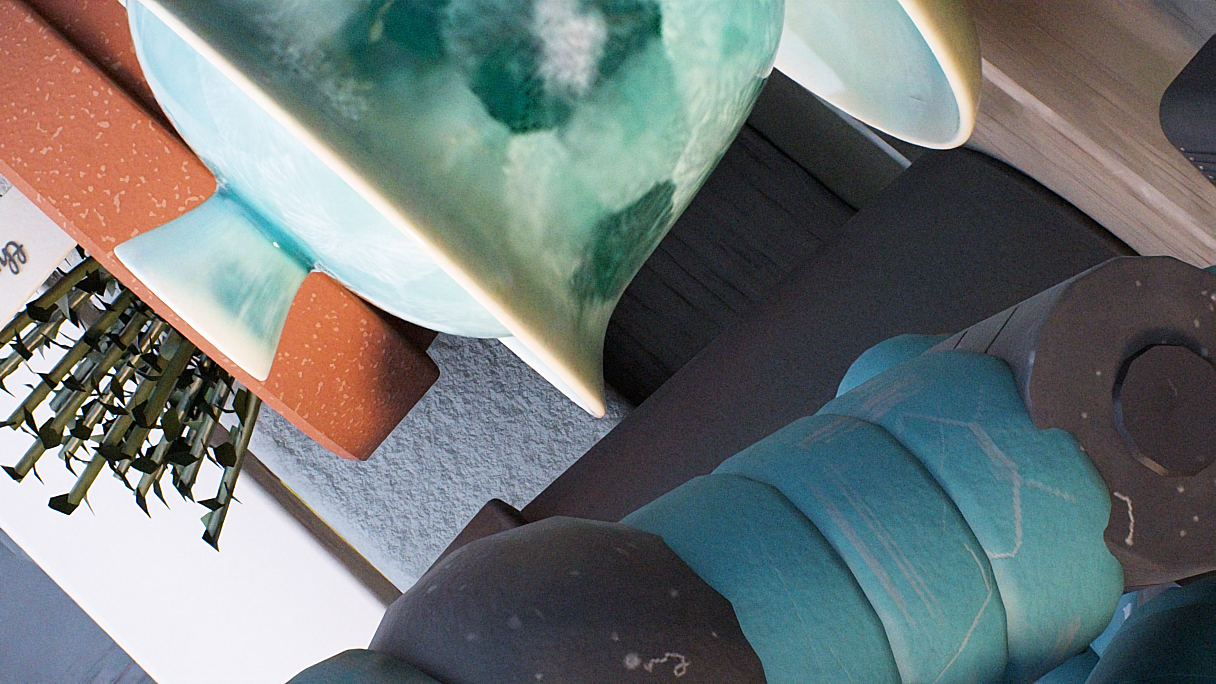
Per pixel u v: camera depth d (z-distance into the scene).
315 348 0.481
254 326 0.328
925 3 0.300
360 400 0.497
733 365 0.441
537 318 0.307
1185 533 0.136
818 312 0.437
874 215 0.451
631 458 0.439
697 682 0.123
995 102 0.409
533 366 0.365
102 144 0.465
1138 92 0.346
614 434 0.453
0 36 0.478
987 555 0.132
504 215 0.304
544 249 0.310
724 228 0.594
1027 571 0.132
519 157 0.304
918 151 0.485
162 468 0.560
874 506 0.130
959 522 0.131
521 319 0.303
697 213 0.596
